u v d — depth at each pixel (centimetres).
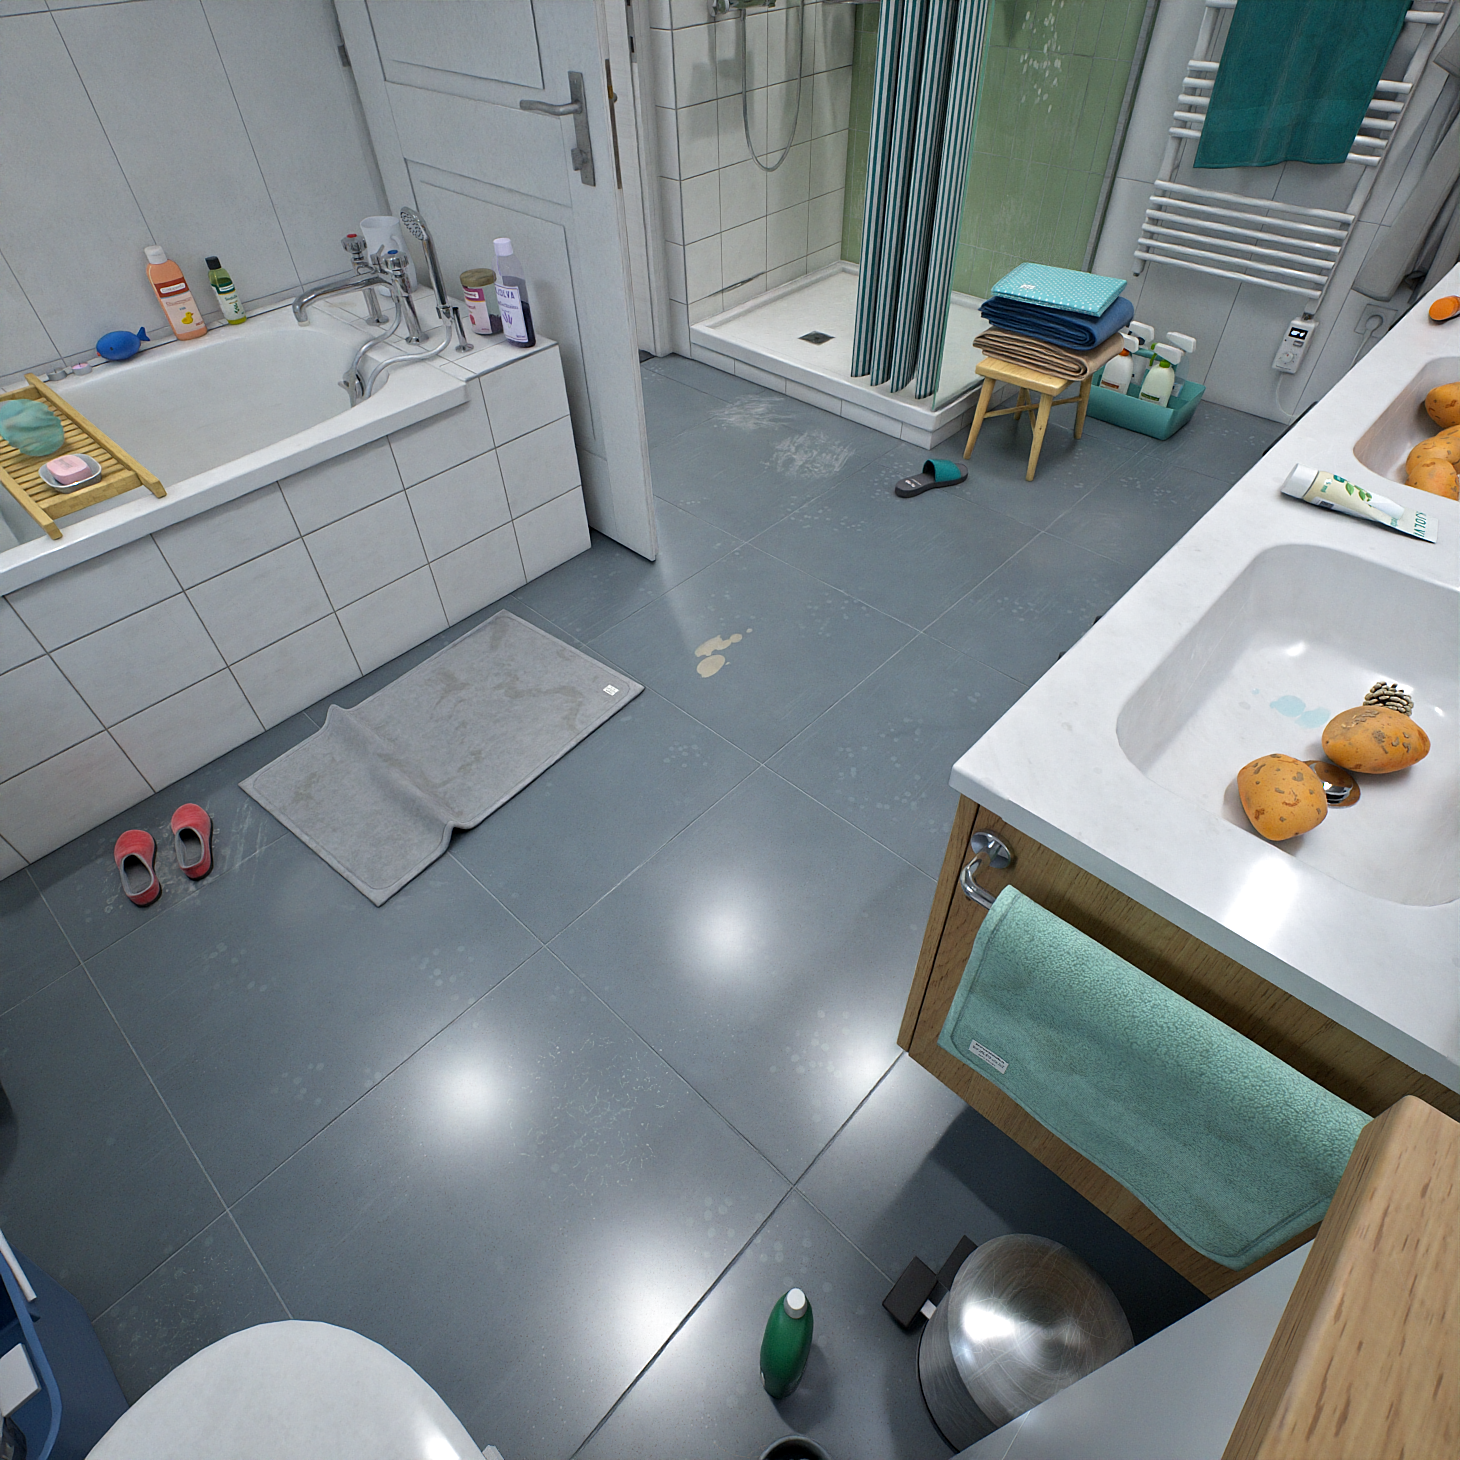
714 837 176.4
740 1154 134.1
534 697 205.0
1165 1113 68.6
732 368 324.3
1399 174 237.8
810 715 200.0
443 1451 75.7
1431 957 61.0
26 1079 145.0
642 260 316.5
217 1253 126.4
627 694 205.0
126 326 208.9
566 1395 113.9
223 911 166.9
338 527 189.4
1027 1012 74.3
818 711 200.9
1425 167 233.6
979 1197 129.2
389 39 200.3
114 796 181.7
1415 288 245.8
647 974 155.6
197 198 207.1
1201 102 251.7
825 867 170.7
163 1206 130.9
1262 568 96.8
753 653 215.5
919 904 164.4
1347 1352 22.0
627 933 161.5
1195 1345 37.0
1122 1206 95.0
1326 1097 59.3
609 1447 110.2
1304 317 264.0
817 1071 142.8
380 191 235.6
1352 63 223.8
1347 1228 24.3
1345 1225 24.6
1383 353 128.6
